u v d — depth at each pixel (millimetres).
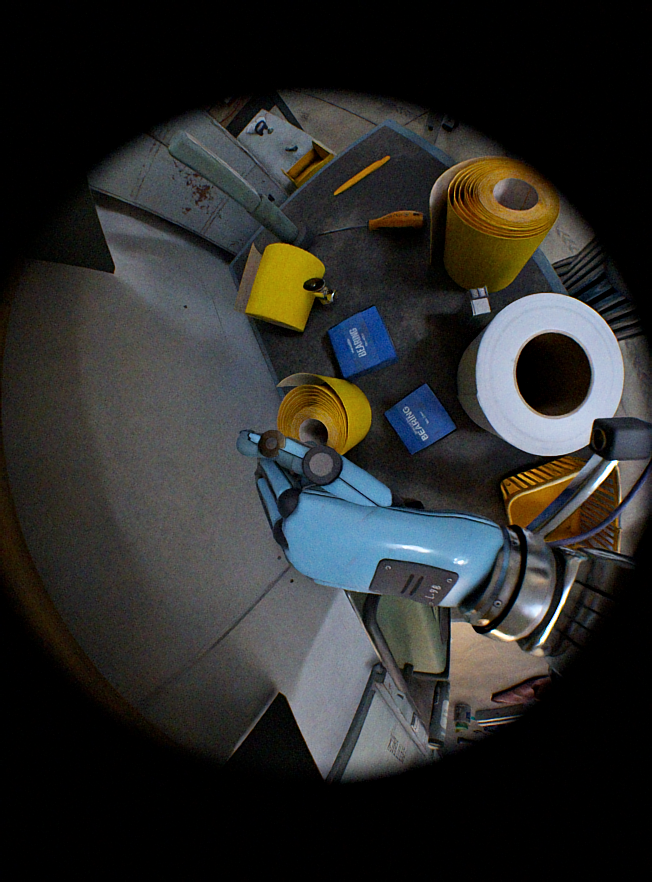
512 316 116
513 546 63
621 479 475
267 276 237
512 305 113
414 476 291
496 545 67
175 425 269
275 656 232
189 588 199
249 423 396
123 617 127
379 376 291
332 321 310
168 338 296
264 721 148
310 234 276
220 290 456
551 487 177
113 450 187
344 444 223
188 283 367
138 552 172
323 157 340
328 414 224
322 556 91
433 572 71
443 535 74
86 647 84
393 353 239
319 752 160
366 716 257
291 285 242
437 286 215
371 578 85
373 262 250
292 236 267
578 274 174
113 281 219
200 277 405
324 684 261
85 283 178
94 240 149
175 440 262
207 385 340
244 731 130
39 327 125
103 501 161
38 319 123
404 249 221
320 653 295
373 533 81
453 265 174
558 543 55
